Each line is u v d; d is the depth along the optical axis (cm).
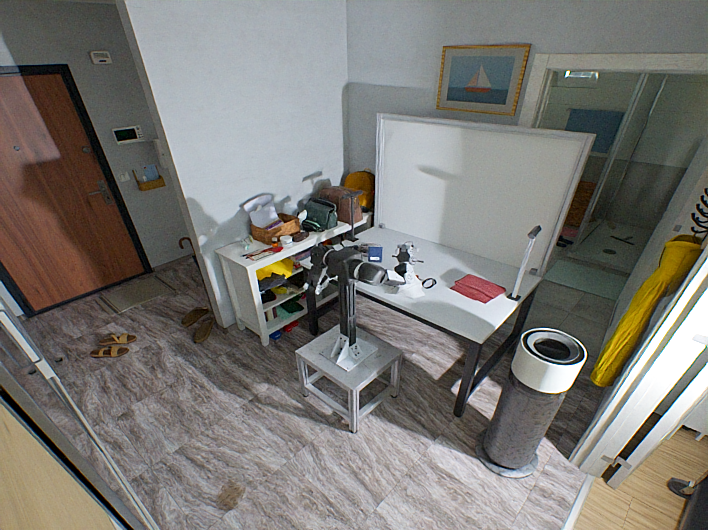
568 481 195.8
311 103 270.6
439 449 212.4
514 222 233.3
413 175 263.9
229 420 231.2
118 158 323.2
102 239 339.9
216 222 254.9
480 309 208.0
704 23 157.6
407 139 253.3
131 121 318.8
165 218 374.3
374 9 246.3
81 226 323.6
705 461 204.0
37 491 61.7
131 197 343.6
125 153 325.5
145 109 322.6
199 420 231.5
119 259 357.9
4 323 223.5
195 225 244.7
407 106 263.6
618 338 166.1
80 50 276.8
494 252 252.2
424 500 188.7
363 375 204.4
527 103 213.1
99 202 325.9
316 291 196.3
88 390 253.3
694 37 161.3
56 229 311.4
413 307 210.6
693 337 136.9
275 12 225.0
